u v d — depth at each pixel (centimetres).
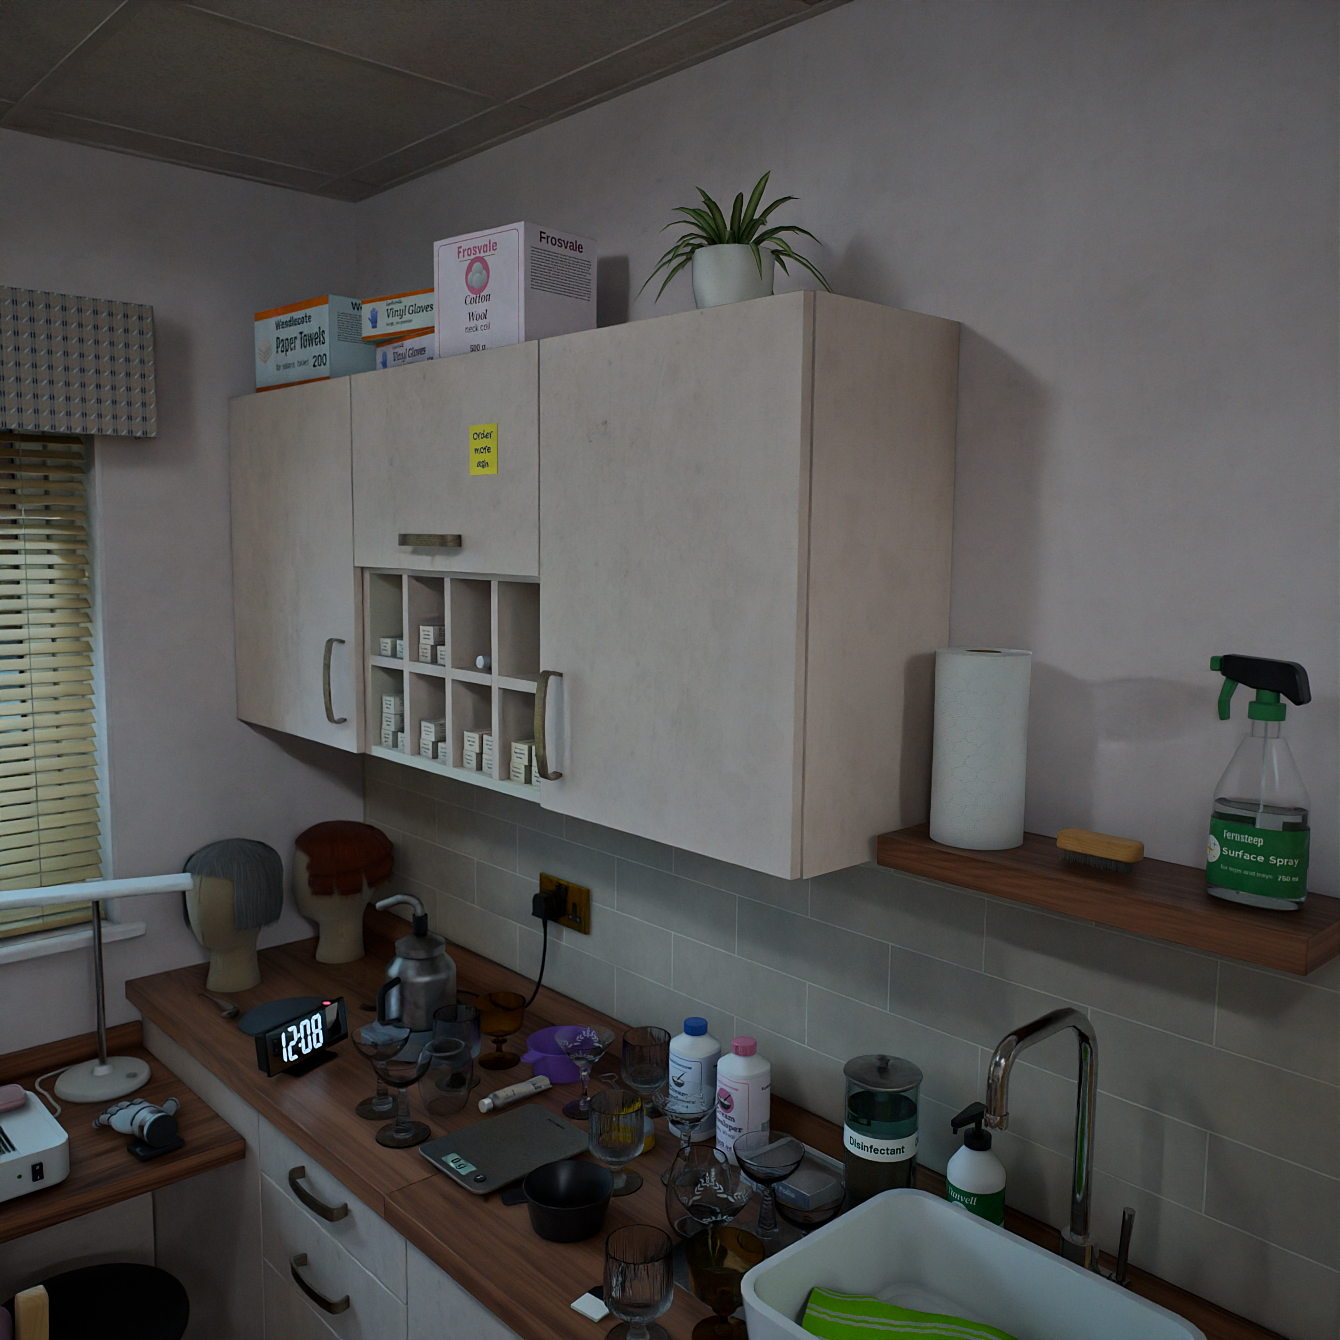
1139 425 136.4
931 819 145.4
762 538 139.7
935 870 140.9
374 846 255.9
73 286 227.6
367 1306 180.0
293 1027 204.4
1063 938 146.9
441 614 209.0
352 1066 207.2
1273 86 123.5
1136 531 137.5
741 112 178.2
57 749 237.4
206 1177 226.6
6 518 226.5
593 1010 217.7
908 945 164.5
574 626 167.2
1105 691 141.6
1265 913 117.6
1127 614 139.0
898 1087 153.5
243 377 251.2
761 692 141.4
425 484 193.7
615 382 157.2
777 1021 184.0
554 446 167.8
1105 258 138.1
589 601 164.4
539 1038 209.2
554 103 203.0
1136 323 135.9
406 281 251.0
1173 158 131.6
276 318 239.5
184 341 242.4
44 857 236.4
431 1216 162.1
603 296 204.4
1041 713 148.1
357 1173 172.9
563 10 167.0
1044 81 142.2
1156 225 133.4
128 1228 246.9
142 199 234.6
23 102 204.3
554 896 223.4
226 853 236.8
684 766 152.3
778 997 183.5
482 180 228.3
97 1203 193.8
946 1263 142.0
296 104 204.8
